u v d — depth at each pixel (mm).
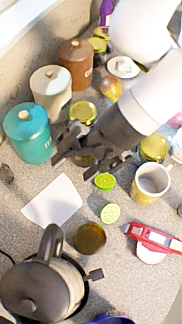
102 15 824
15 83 641
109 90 712
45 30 660
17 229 575
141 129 352
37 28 614
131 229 563
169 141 630
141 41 273
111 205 571
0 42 497
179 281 520
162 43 290
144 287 517
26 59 640
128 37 276
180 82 303
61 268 384
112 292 512
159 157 566
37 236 570
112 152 408
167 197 621
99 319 404
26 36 584
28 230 575
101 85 721
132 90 347
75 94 767
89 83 768
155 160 577
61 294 321
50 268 342
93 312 487
